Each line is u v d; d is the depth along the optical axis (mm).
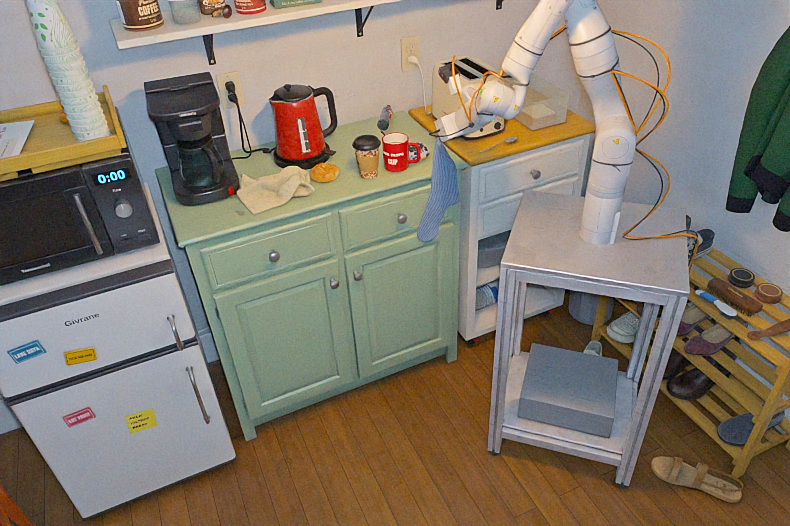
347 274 1952
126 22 1612
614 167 1508
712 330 2091
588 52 1376
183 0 1611
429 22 2126
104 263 1623
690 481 1988
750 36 1833
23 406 1633
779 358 1737
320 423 2246
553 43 2392
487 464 2082
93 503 1927
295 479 2070
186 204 1778
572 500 1967
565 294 2739
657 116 2238
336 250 1903
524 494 1990
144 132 1924
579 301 2540
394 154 1849
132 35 1598
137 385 1751
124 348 1666
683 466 2032
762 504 1935
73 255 1577
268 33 1919
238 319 1865
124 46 1577
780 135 1683
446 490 2013
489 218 2106
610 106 1491
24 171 1467
